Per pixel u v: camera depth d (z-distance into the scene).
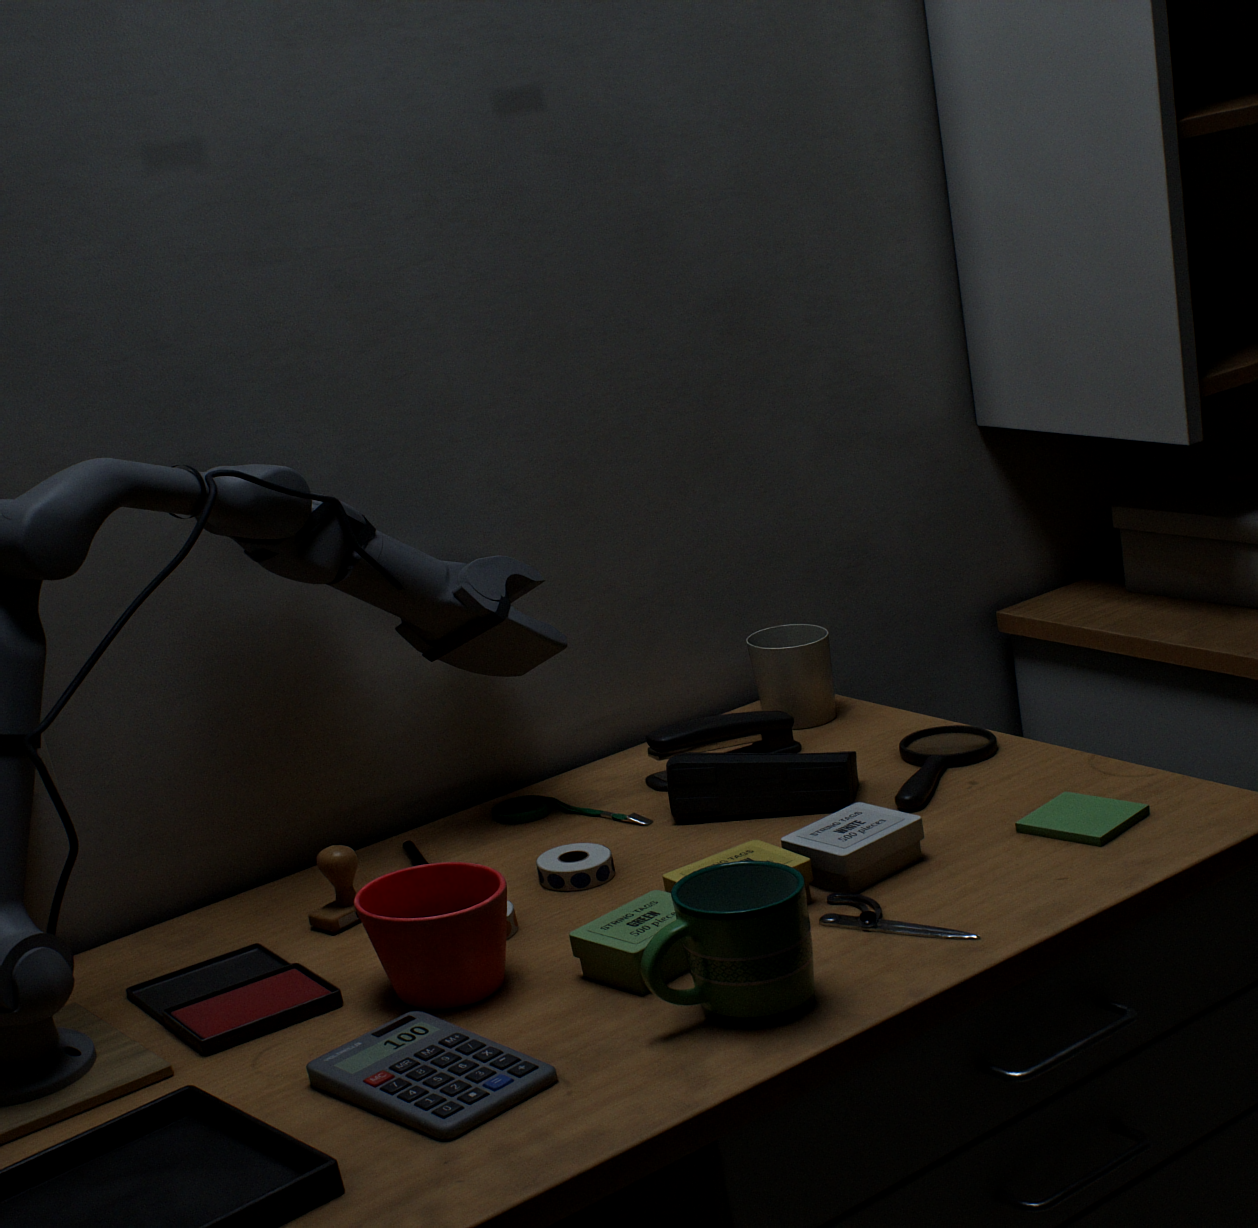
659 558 2.093
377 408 1.871
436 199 1.868
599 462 2.027
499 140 1.895
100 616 1.750
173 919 1.823
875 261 2.192
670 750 1.972
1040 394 2.239
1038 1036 1.629
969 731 2.007
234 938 1.770
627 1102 1.433
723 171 2.052
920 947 1.603
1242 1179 1.832
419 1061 1.493
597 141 1.958
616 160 1.975
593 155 1.959
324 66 1.780
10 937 1.496
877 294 2.202
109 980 1.720
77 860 1.777
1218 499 2.328
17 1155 1.463
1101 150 2.068
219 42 1.720
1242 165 2.492
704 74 2.018
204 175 1.734
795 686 2.070
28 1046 1.527
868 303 2.197
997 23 2.105
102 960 1.759
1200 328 2.218
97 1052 1.576
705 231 2.053
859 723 2.085
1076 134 2.083
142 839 1.810
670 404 2.066
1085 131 2.074
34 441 1.689
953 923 1.635
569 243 1.960
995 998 1.590
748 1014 1.507
